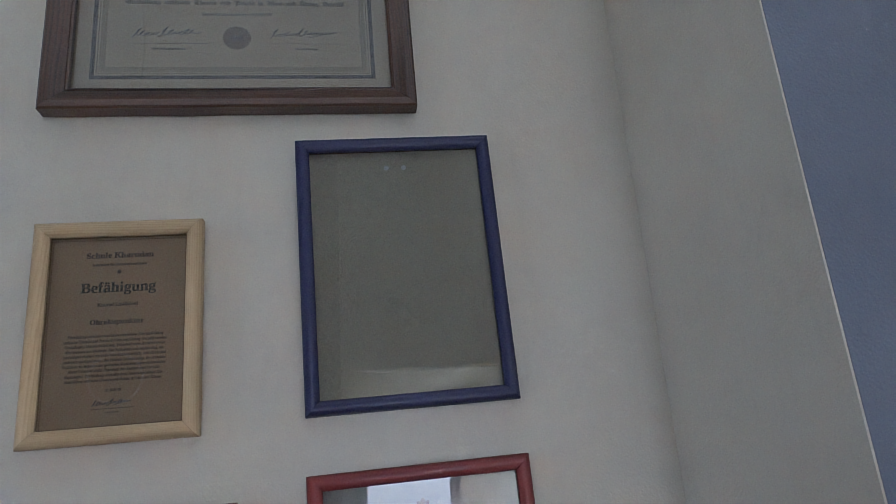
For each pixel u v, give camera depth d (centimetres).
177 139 80.7
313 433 72.2
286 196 80.3
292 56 85.4
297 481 70.5
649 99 82.0
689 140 72.7
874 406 49.4
